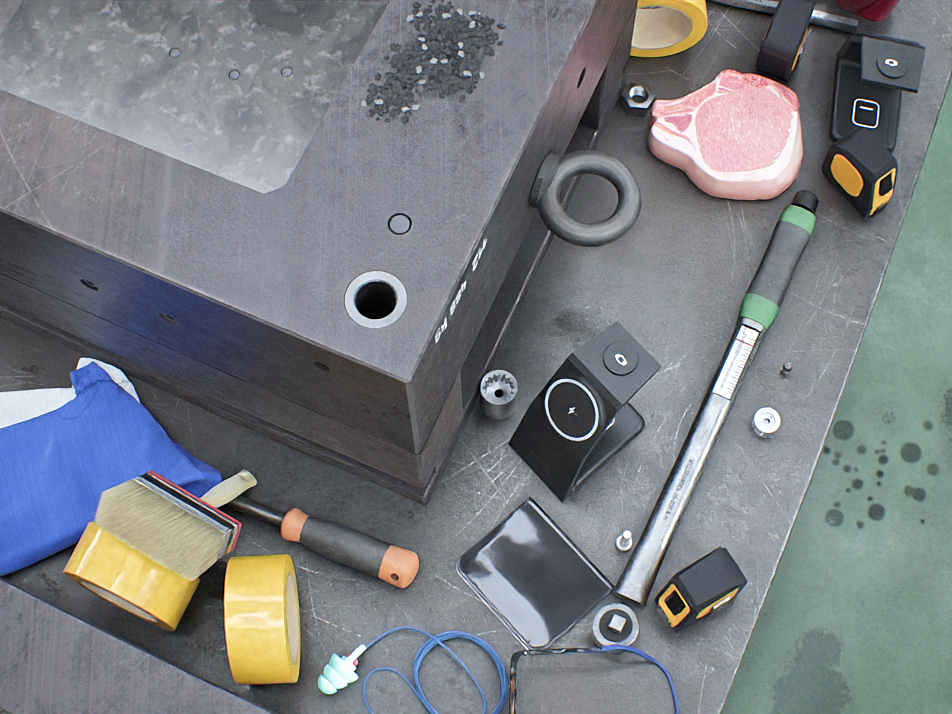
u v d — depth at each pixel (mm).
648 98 1501
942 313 2209
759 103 1480
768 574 1326
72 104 1150
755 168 1450
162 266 1094
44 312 1332
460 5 1183
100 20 1181
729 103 1479
